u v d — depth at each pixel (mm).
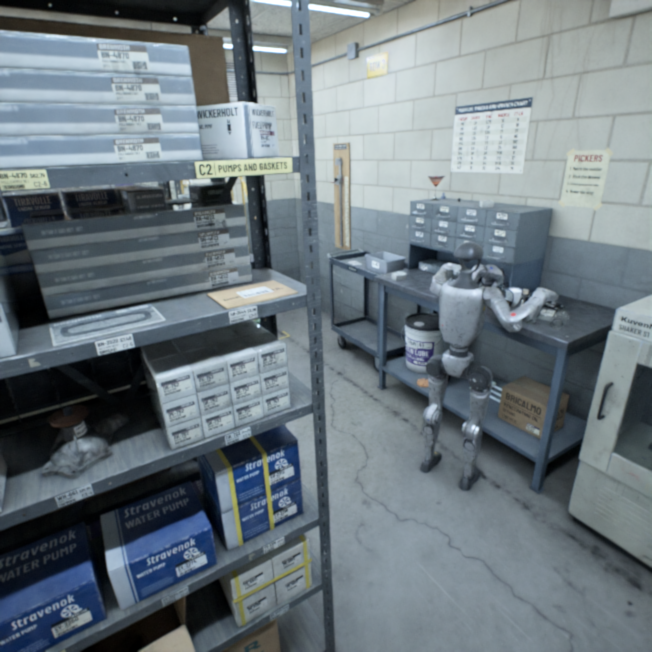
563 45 2213
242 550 1192
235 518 1165
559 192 2405
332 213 4386
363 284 4218
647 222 2082
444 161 3032
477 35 2601
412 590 1828
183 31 3316
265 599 1296
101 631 1008
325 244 4643
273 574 1283
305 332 4447
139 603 1061
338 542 2063
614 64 2046
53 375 1088
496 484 2379
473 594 1803
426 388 2956
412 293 2731
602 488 1933
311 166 919
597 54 2095
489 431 2507
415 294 2710
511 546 2011
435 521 2159
